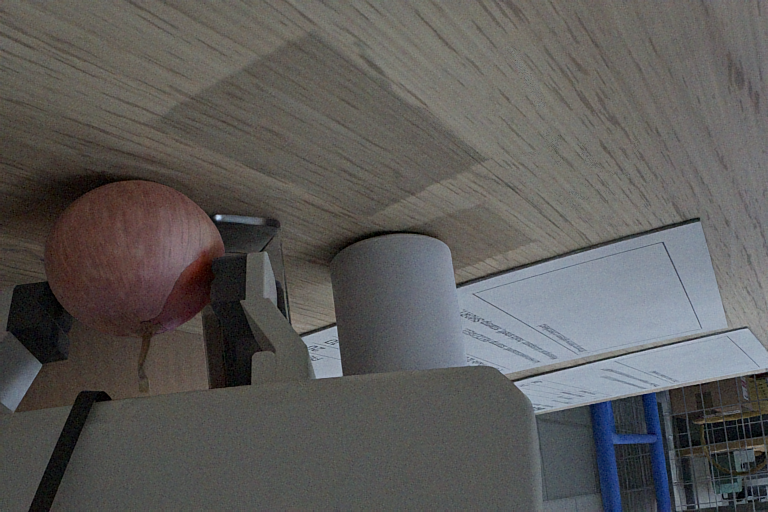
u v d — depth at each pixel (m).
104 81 0.124
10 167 0.147
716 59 0.140
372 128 0.158
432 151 0.173
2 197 0.160
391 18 0.119
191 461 0.139
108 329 0.171
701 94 0.154
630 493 2.246
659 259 0.277
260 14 0.113
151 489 0.137
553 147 0.177
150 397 0.145
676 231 0.245
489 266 0.271
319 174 0.178
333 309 0.303
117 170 0.158
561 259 0.267
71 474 0.138
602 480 0.917
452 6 0.117
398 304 0.221
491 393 0.142
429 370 0.146
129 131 0.143
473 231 0.233
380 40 0.125
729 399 1.853
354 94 0.143
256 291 0.163
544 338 0.405
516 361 0.465
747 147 0.183
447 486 0.136
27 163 0.147
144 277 0.157
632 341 0.440
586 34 0.129
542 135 0.170
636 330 0.409
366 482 0.137
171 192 0.160
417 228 0.225
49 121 0.133
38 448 0.140
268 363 0.154
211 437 0.140
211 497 0.136
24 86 0.121
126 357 0.271
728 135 0.176
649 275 0.299
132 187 0.154
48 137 0.139
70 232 0.150
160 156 0.156
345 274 0.229
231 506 0.135
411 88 0.143
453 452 0.138
